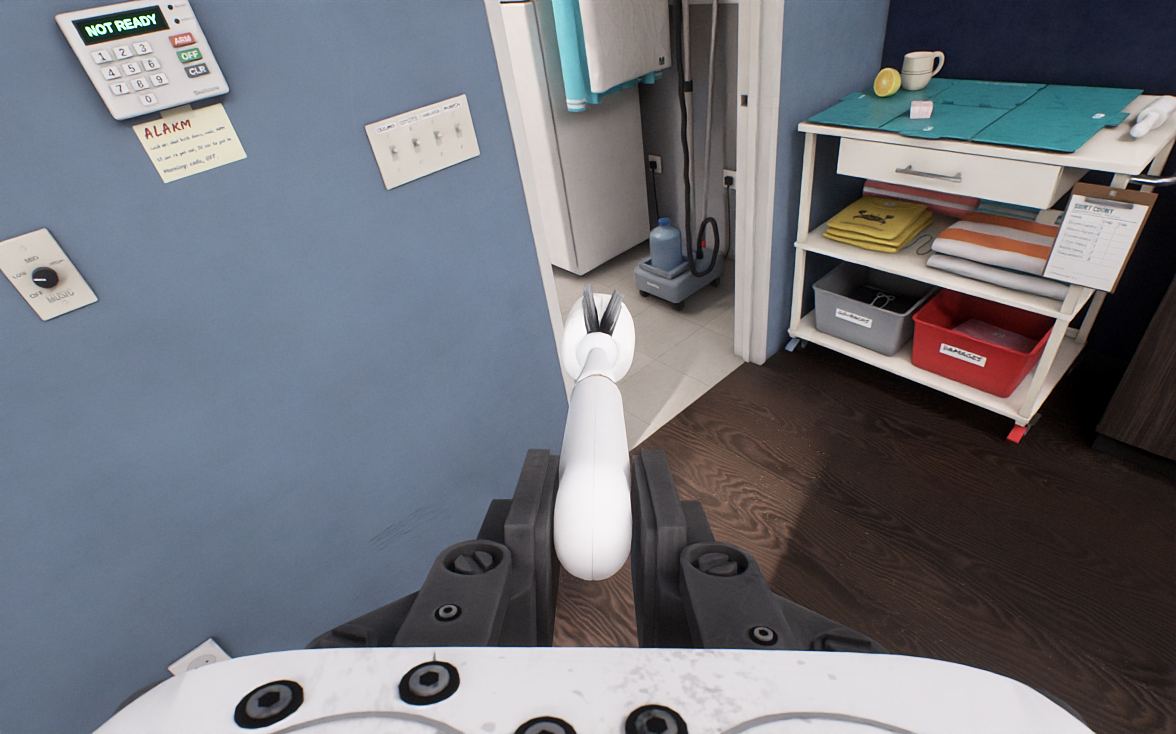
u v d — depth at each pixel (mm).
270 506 1182
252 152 931
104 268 863
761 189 1936
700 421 2144
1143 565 1507
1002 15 1775
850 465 1891
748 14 1678
